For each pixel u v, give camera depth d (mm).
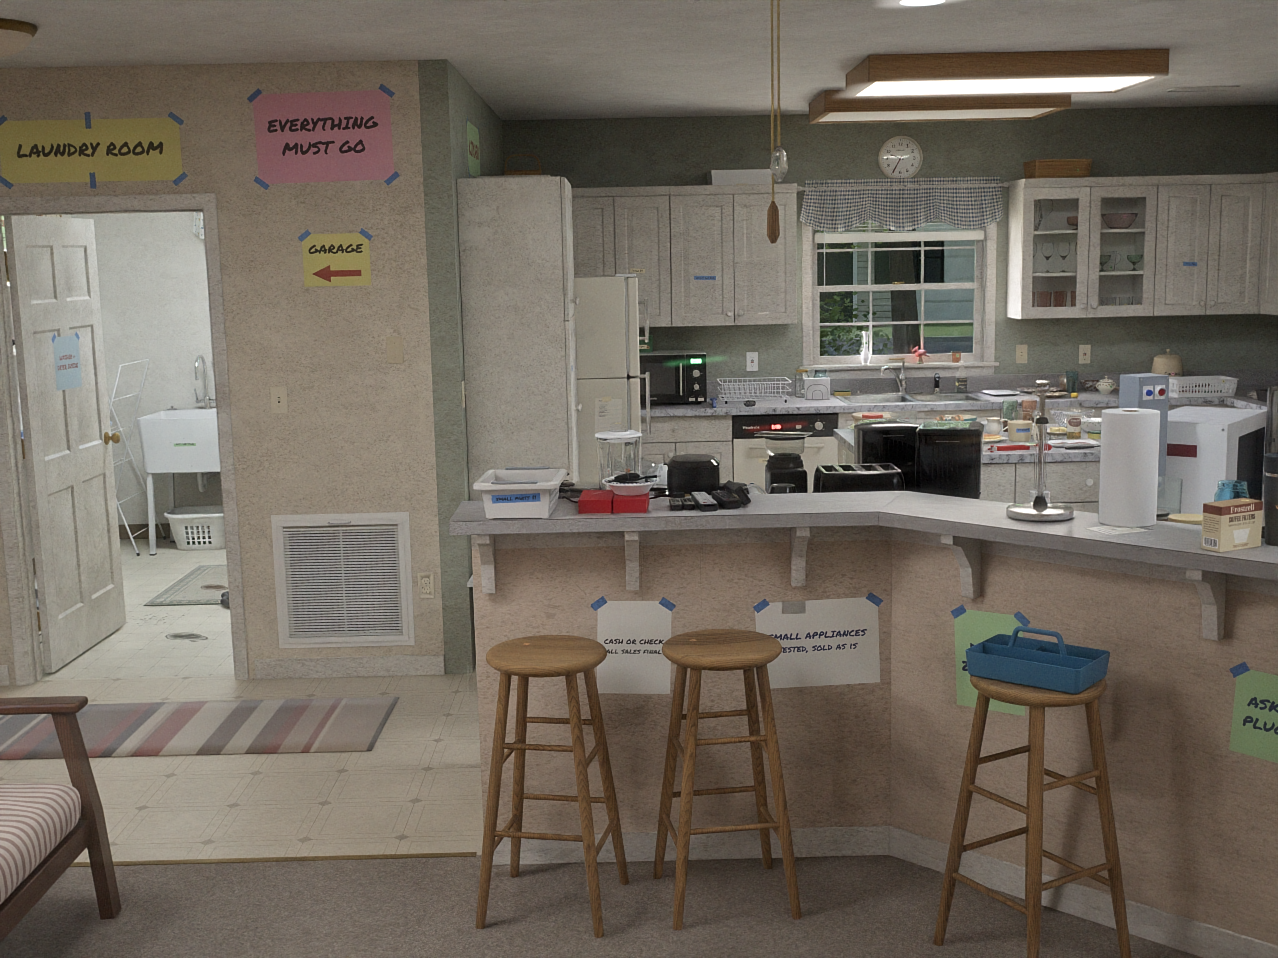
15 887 3504
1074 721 3850
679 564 4189
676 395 8430
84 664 6580
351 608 6245
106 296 9298
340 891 4161
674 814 4312
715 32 5322
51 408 6452
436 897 4109
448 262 6022
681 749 3973
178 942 3870
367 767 5171
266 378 6088
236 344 6063
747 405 8284
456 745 5383
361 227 5993
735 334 8819
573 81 6737
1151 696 3687
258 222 5984
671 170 8656
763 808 4171
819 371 8695
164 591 7974
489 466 6315
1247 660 3500
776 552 4187
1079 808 3873
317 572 6215
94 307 6942
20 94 5887
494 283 6187
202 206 5960
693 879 4191
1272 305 8347
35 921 4012
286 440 6132
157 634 7085
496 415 6279
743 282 8450
